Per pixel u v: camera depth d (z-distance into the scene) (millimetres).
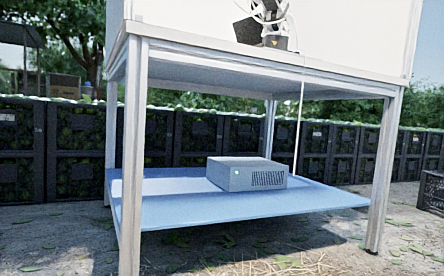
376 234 1235
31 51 12917
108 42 1243
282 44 977
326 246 1307
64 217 1404
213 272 1013
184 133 1971
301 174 2395
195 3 1701
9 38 7372
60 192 1618
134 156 734
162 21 1629
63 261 1014
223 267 1056
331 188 1486
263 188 1343
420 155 3149
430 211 2017
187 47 747
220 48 779
